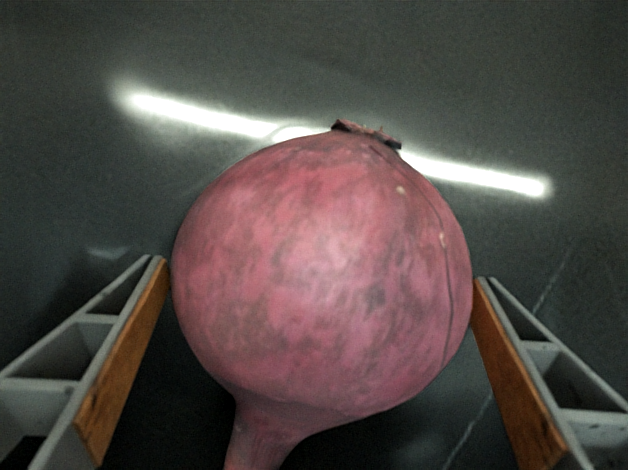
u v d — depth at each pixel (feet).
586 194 0.484
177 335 0.447
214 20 0.471
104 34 0.463
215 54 0.469
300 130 0.469
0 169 0.447
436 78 0.482
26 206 0.446
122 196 0.453
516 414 0.250
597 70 0.494
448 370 0.462
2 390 0.213
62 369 0.254
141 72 0.462
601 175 0.486
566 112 0.489
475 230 0.474
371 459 0.451
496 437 0.461
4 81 0.453
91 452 0.219
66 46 0.459
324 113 0.472
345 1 0.481
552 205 0.481
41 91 0.455
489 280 0.320
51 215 0.447
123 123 0.458
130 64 0.462
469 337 0.466
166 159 0.458
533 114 0.486
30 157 0.450
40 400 0.218
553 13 0.495
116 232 0.450
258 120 0.467
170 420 0.441
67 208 0.449
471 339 0.466
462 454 0.457
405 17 0.484
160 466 0.438
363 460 0.451
